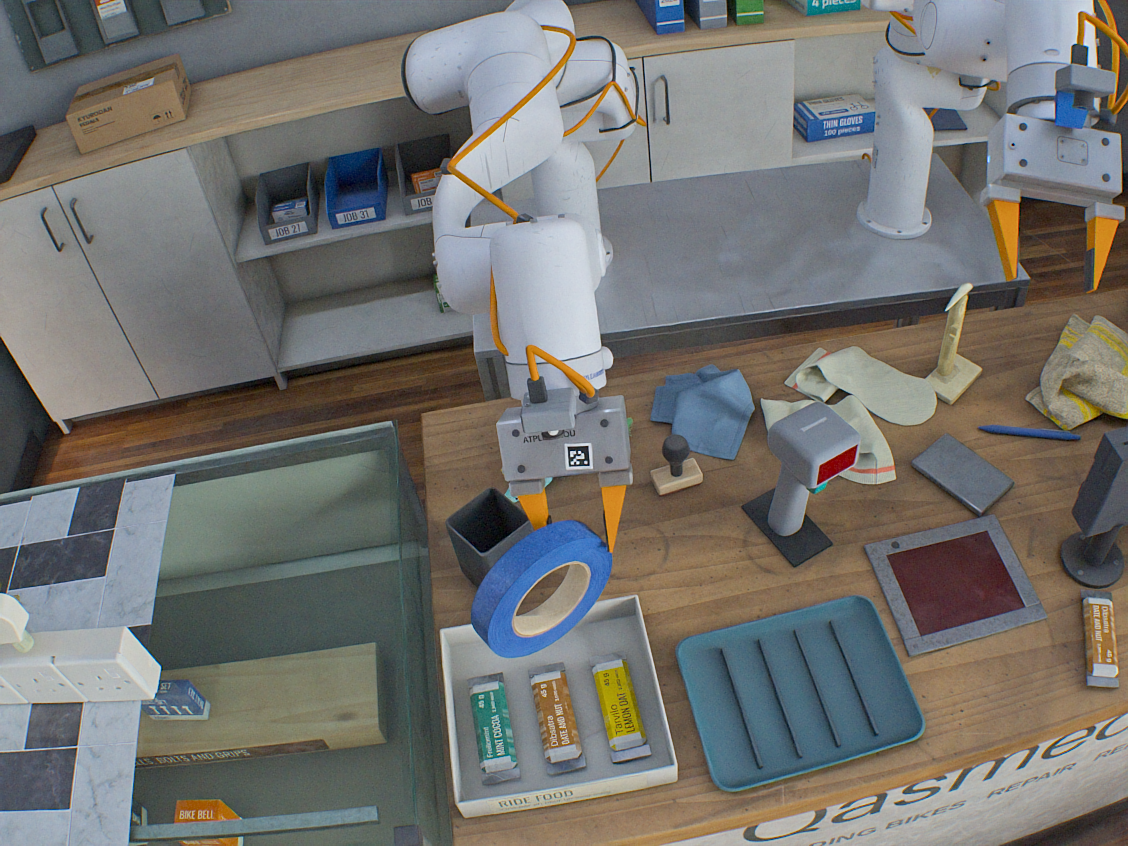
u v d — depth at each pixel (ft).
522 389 2.297
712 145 7.703
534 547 2.332
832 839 3.913
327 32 7.568
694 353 8.705
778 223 4.870
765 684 2.955
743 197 5.077
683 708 2.945
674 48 6.988
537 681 3.005
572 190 4.369
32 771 2.752
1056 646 2.893
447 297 2.499
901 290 4.383
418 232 9.167
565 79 3.698
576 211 4.457
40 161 7.044
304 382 9.028
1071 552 3.127
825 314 4.429
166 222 7.378
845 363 3.931
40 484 8.425
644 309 4.473
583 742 2.884
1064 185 1.999
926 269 4.480
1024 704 2.765
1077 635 2.907
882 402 3.789
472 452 3.857
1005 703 2.781
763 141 7.736
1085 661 2.831
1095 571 3.052
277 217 8.157
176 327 8.166
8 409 8.242
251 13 7.303
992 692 2.818
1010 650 2.916
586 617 3.173
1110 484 2.708
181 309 8.035
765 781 2.675
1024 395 3.733
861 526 3.372
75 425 8.992
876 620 3.036
